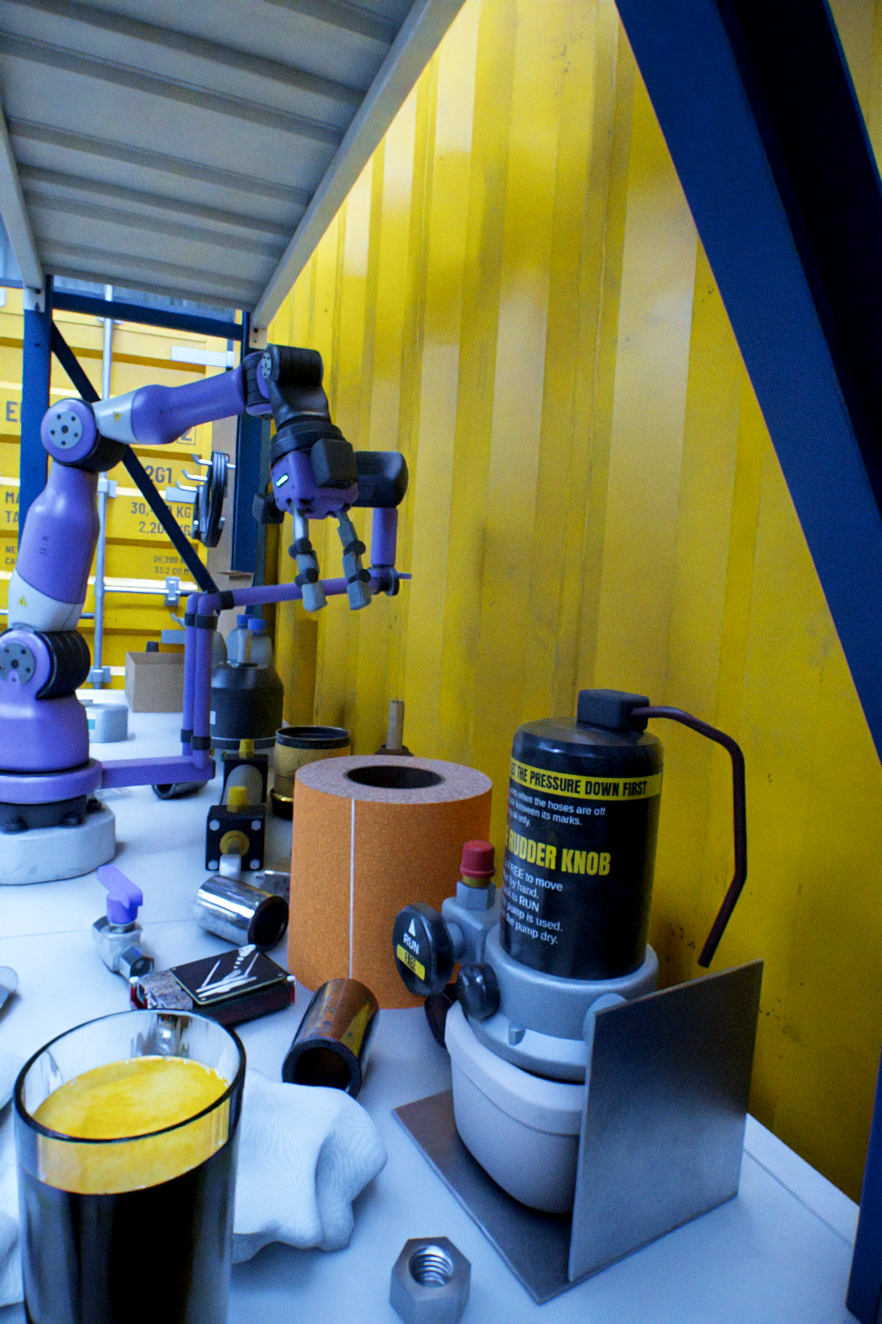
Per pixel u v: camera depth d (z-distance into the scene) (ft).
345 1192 1.143
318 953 1.824
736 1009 1.199
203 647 2.847
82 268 6.152
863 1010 1.666
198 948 2.027
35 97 3.934
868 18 1.615
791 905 1.766
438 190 3.973
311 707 6.563
